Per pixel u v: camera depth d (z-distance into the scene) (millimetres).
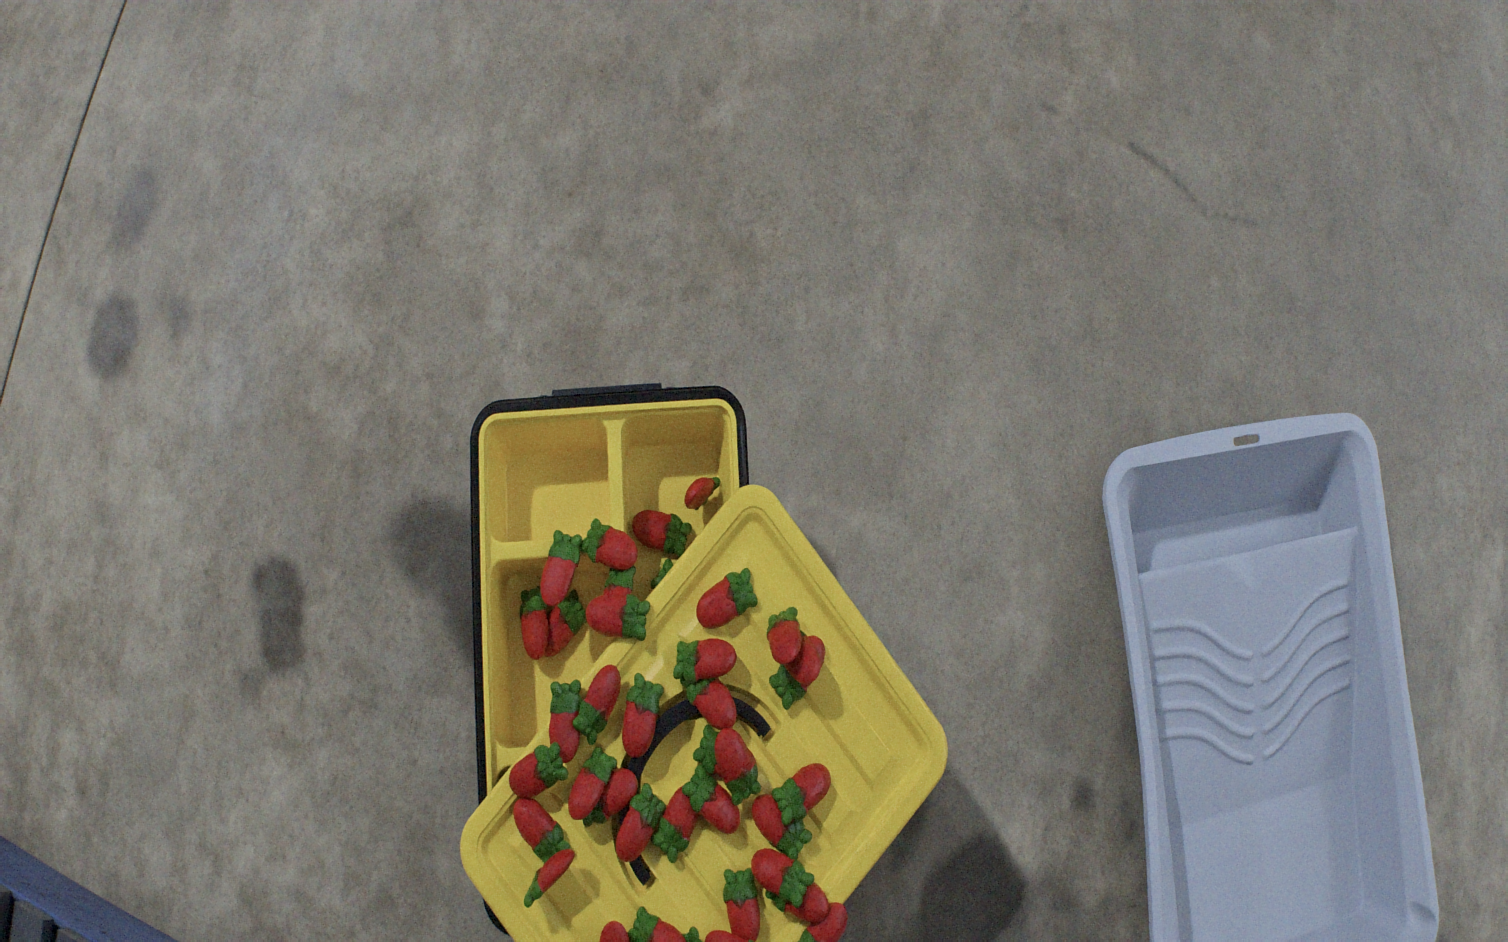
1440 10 1278
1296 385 1183
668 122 1168
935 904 1081
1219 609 1091
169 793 1038
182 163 1126
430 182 1141
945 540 1129
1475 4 1287
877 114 1186
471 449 962
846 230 1165
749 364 1139
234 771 1047
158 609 1061
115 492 1073
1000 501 1139
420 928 1042
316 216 1128
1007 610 1125
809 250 1159
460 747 1068
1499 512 1185
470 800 1062
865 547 1123
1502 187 1249
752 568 939
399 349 1116
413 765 1063
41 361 1084
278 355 1106
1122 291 1180
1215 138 1216
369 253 1127
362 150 1141
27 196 1107
